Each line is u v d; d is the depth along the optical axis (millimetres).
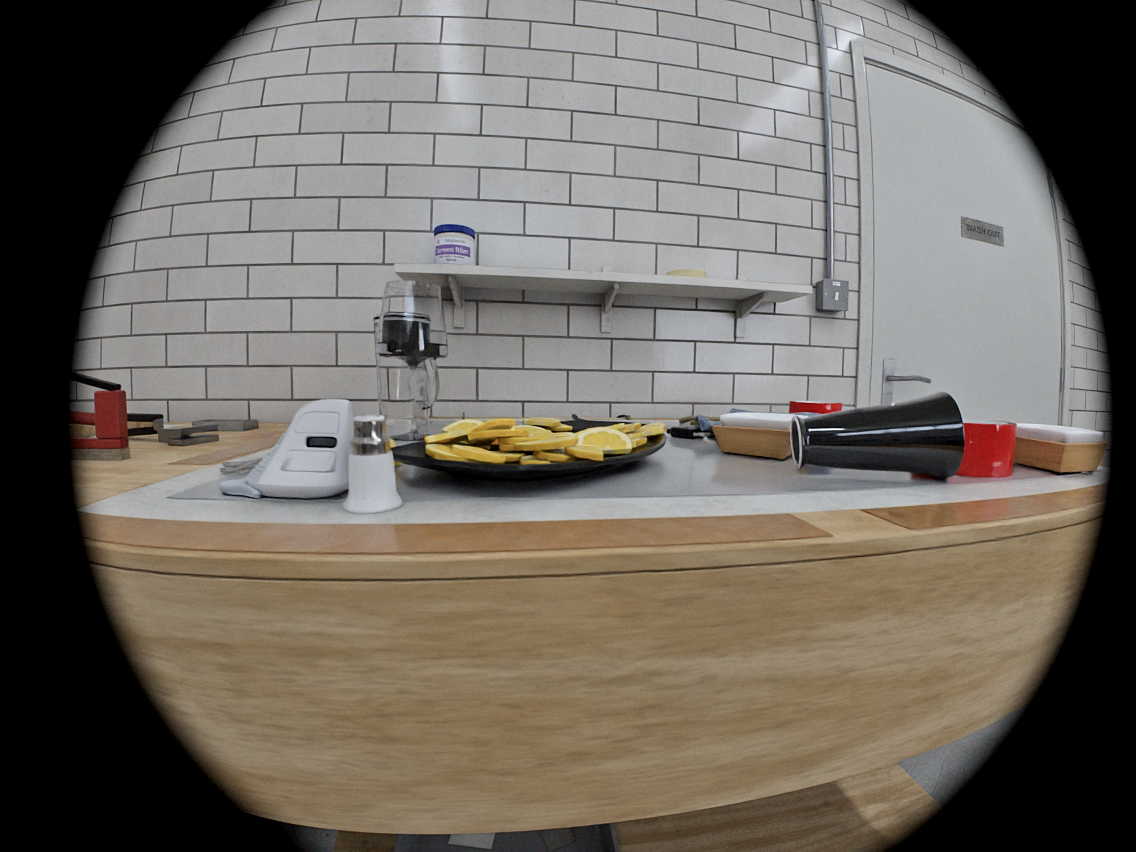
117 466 482
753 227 1234
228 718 215
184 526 243
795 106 1223
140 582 202
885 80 1261
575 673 241
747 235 1234
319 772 225
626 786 252
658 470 460
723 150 1204
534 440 440
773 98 1211
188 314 1039
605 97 1146
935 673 281
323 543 234
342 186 1072
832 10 1215
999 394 1417
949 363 1372
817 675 264
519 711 238
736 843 676
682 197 1199
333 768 226
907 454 409
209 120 997
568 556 235
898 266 1315
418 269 968
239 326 1063
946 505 325
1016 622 291
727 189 1215
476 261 1137
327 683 222
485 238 1135
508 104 1112
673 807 259
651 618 244
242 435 815
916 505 327
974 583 278
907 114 1281
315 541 236
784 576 254
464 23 1075
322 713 222
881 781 774
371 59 1050
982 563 278
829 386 1309
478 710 235
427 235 1114
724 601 250
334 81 1042
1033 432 468
